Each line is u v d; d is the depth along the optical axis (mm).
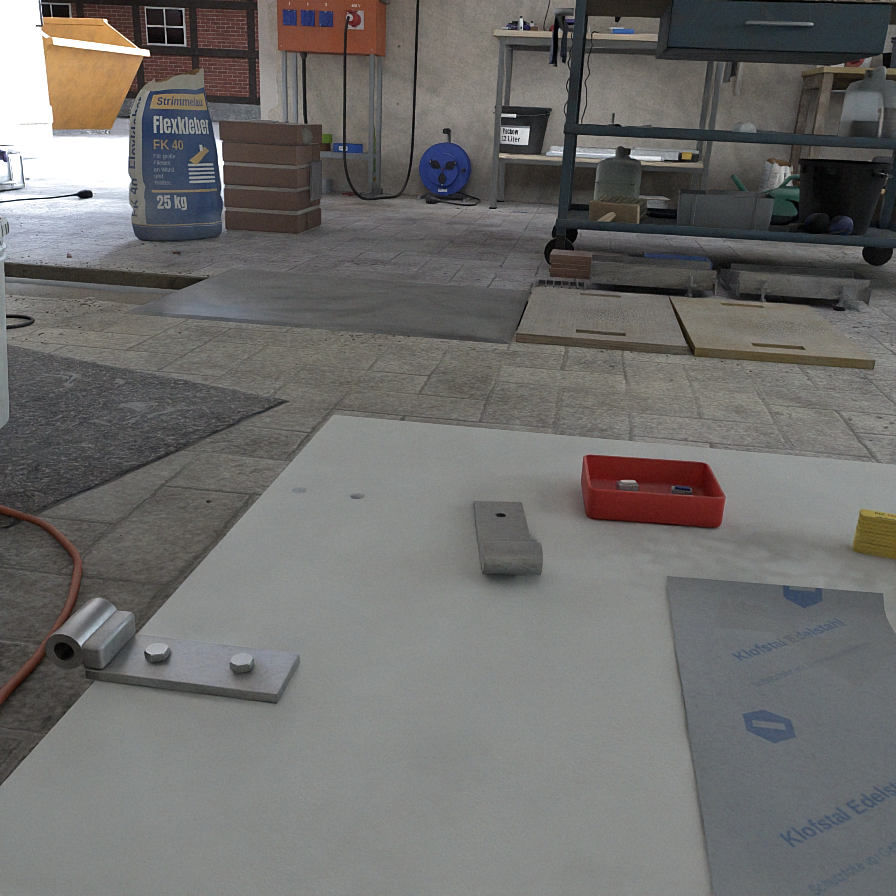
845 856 442
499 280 2730
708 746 514
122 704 530
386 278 2675
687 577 708
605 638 619
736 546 764
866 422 1557
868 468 956
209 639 597
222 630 608
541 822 455
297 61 5178
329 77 5181
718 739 520
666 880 424
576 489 867
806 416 1574
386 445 960
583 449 974
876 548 756
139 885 408
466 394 1607
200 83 3132
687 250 3564
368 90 5173
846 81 4748
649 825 456
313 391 1583
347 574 689
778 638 628
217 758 489
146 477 1191
